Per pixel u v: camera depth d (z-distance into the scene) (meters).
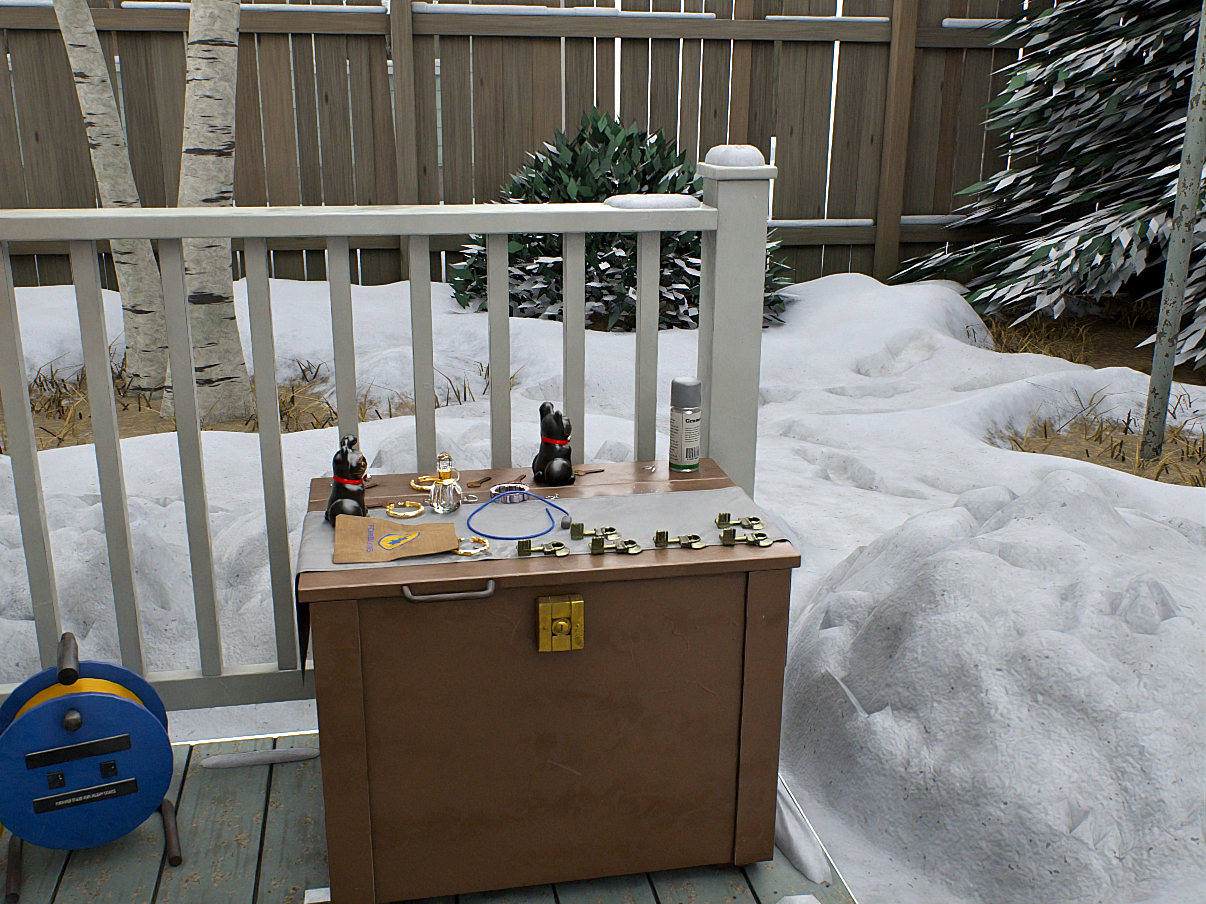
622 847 1.725
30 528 1.900
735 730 1.703
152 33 5.247
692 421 1.932
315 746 2.116
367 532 1.658
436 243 5.711
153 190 5.437
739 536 1.662
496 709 1.619
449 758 1.627
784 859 1.821
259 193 5.527
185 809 1.930
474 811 1.660
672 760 1.697
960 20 5.879
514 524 1.720
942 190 6.172
